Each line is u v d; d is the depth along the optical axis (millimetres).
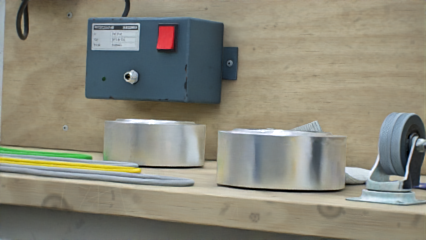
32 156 1240
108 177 957
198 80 1335
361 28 1288
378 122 1277
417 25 1253
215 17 1388
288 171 920
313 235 832
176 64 1321
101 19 1378
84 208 940
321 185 930
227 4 1379
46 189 961
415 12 1254
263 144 922
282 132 932
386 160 871
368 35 1283
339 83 1302
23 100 1546
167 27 1322
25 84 1544
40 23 1530
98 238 1001
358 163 1290
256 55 1358
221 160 955
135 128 1183
